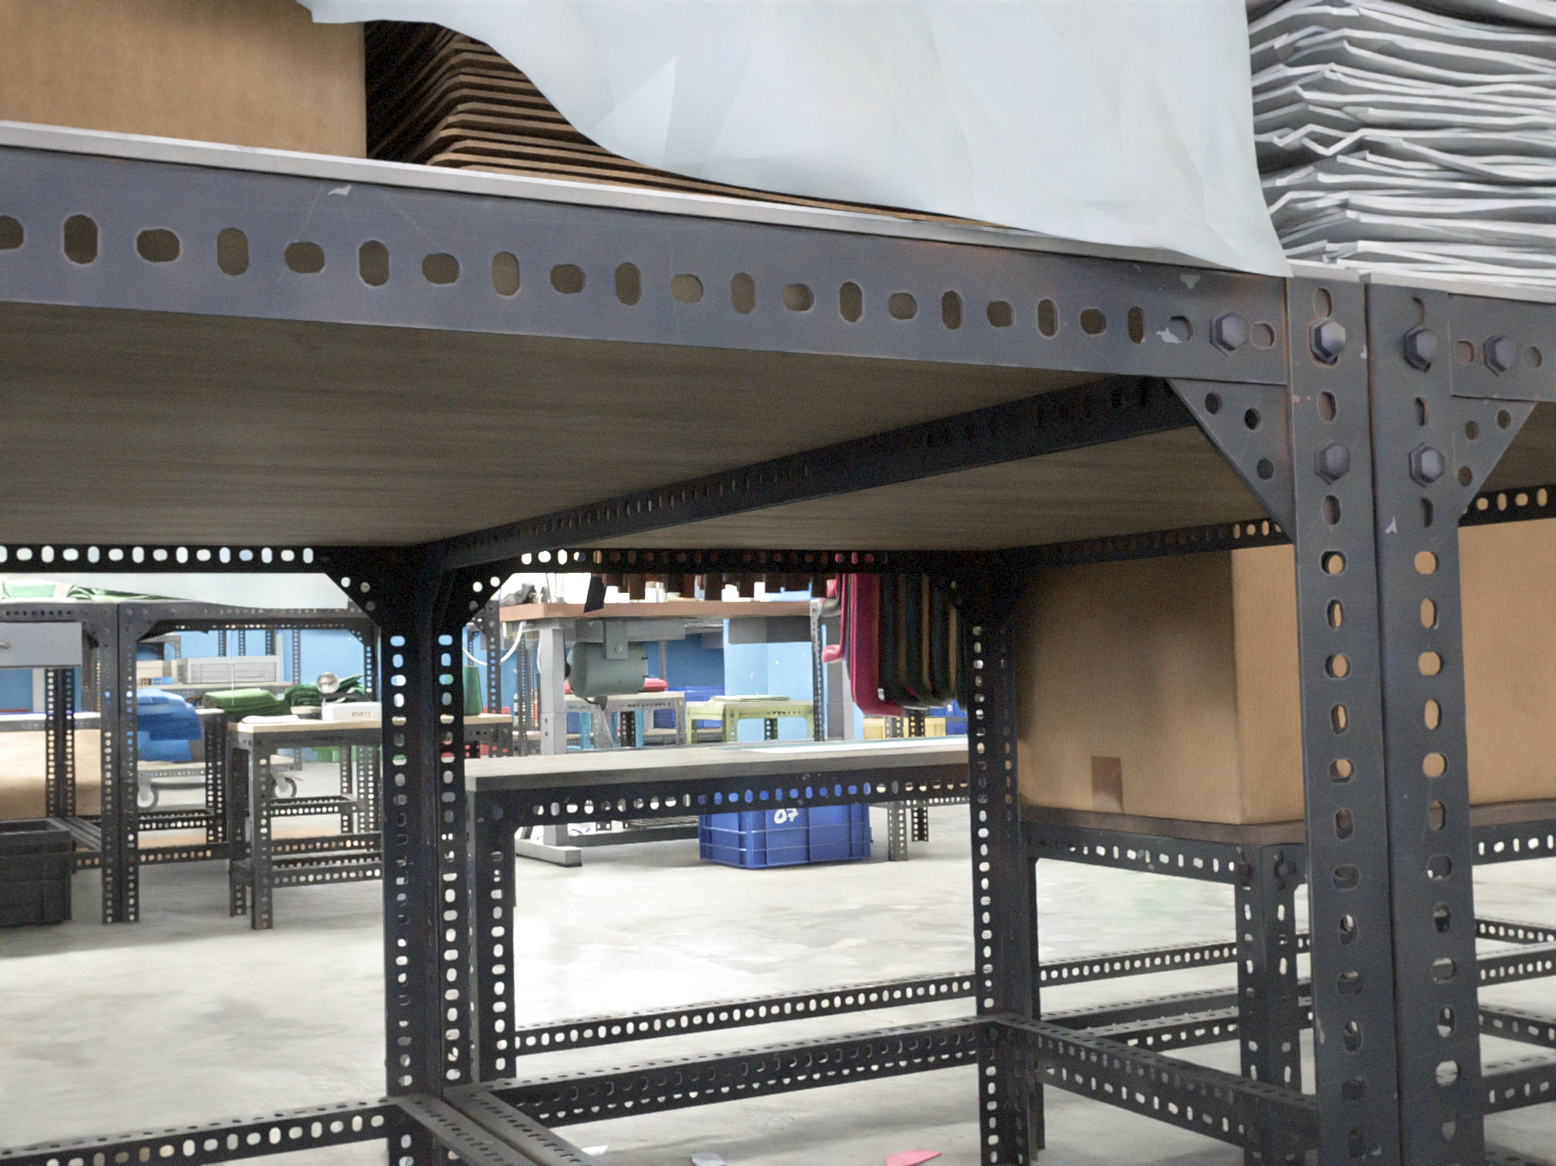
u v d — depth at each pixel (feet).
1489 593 6.285
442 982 5.567
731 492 3.724
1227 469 3.963
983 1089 6.615
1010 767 6.759
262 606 5.580
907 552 6.575
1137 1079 5.989
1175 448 3.531
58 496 3.884
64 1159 5.149
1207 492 4.519
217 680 26.423
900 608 6.698
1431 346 2.221
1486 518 4.725
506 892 6.121
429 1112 5.605
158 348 2.182
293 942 12.634
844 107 1.843
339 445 3.148
